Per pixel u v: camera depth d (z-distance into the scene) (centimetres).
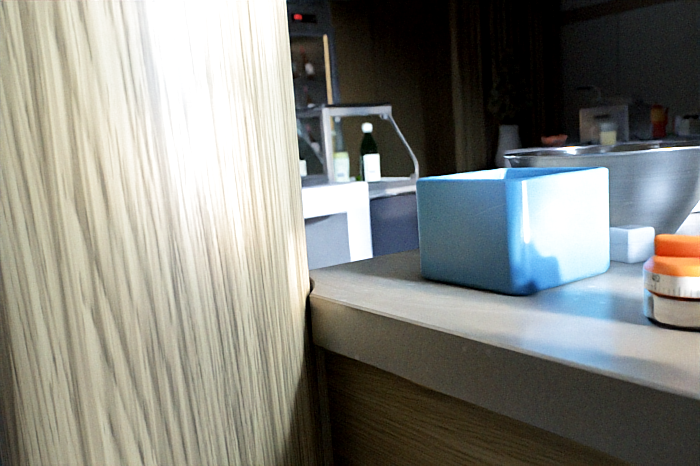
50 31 48.3
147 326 52.2
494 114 581.2
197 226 52.8
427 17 756.8
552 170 67.0
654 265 46.0
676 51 569.8
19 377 54.2
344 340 60.3
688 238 46.0
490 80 609.5
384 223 238.8
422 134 766.3
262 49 56.8
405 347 53.2
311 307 64.2
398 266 74.4
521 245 56.0
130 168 50.4
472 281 60.5
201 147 52.5
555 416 41.8
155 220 51.4
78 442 53.3
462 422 54.1
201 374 54.1
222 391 55.2
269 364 58.4
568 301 54.2
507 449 50.4
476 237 59.3
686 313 44.1
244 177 55.3
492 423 51.3
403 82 744.0
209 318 54.1
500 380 45.2
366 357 57.8
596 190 61.0
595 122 396.8
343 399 68.4
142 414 53.0
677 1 563.0
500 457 51.1
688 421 34.7
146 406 53.0
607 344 43.0
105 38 48.8
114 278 51.2
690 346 41.5
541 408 42.6
